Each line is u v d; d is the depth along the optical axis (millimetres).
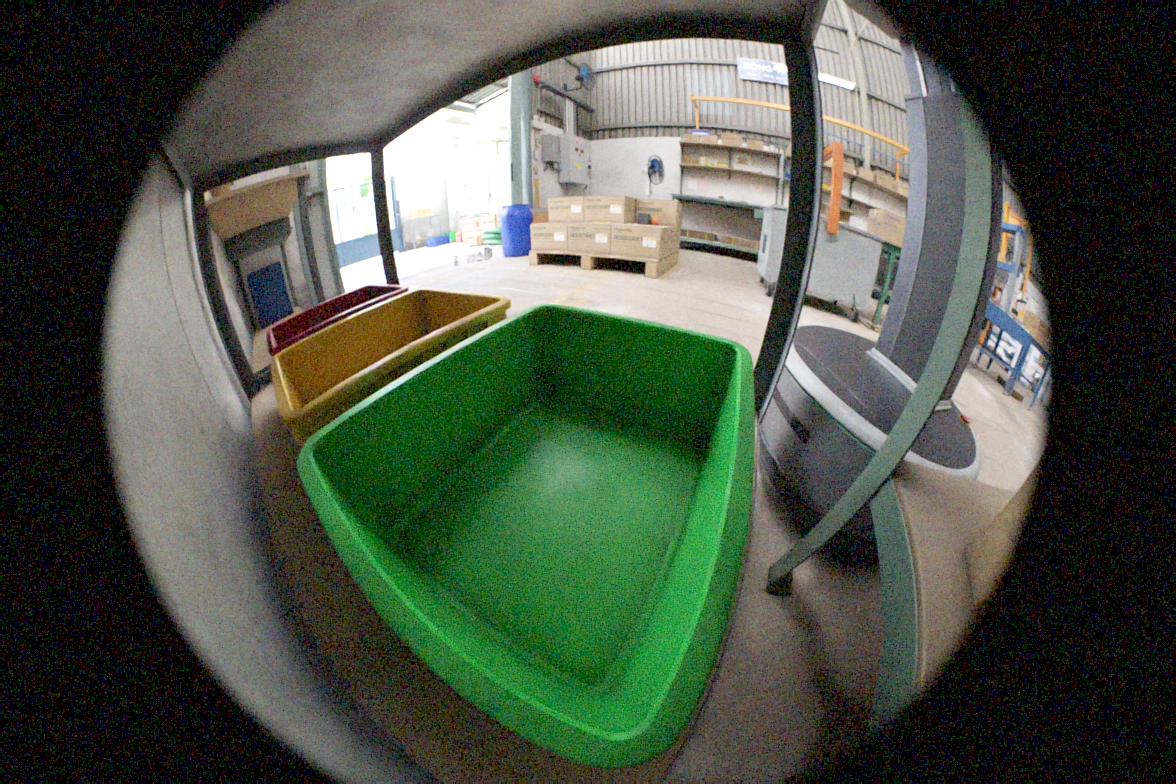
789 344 332
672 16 172
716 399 325
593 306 1435
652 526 253
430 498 275
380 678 104
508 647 149
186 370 142
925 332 261
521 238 2925
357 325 436
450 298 500
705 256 3394
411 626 71
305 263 1372
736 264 3034
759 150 2754
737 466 147
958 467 128
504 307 415
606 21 207
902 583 70
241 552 114
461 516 262
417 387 243
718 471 183
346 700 73
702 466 299
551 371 447
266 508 215
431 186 5841
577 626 170
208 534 74
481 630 157
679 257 3099
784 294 334
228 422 261
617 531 251
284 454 311
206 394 198
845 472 277
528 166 3176
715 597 84
